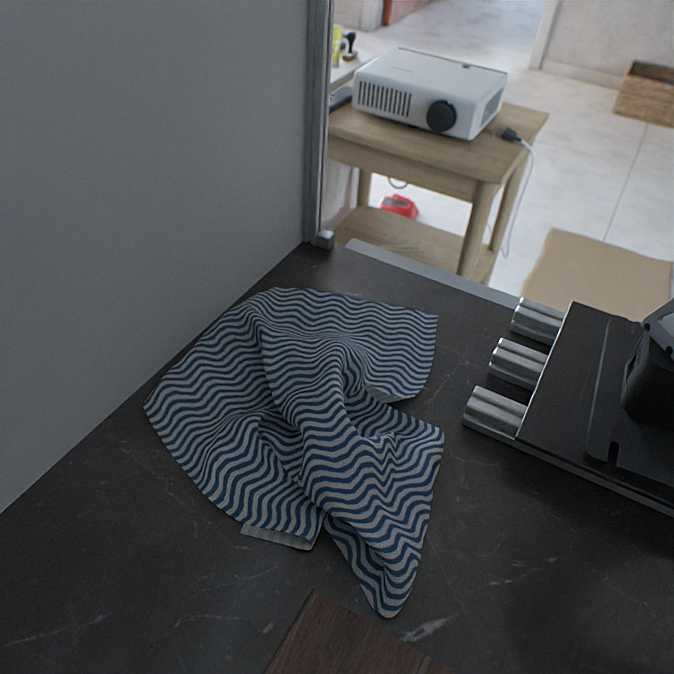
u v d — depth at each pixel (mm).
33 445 486
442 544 485
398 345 653
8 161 371
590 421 535
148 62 441
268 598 445
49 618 425
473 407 557
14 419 456
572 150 2770
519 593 459
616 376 575
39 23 355
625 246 2193
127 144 453
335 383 517
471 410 559
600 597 461
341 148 1373
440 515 505
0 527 472
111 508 490
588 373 590
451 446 559
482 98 1248
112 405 559
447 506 511
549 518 509
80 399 516
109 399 552
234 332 628
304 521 475
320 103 656
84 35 385
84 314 481
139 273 522
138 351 563
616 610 455
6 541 464
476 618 444
